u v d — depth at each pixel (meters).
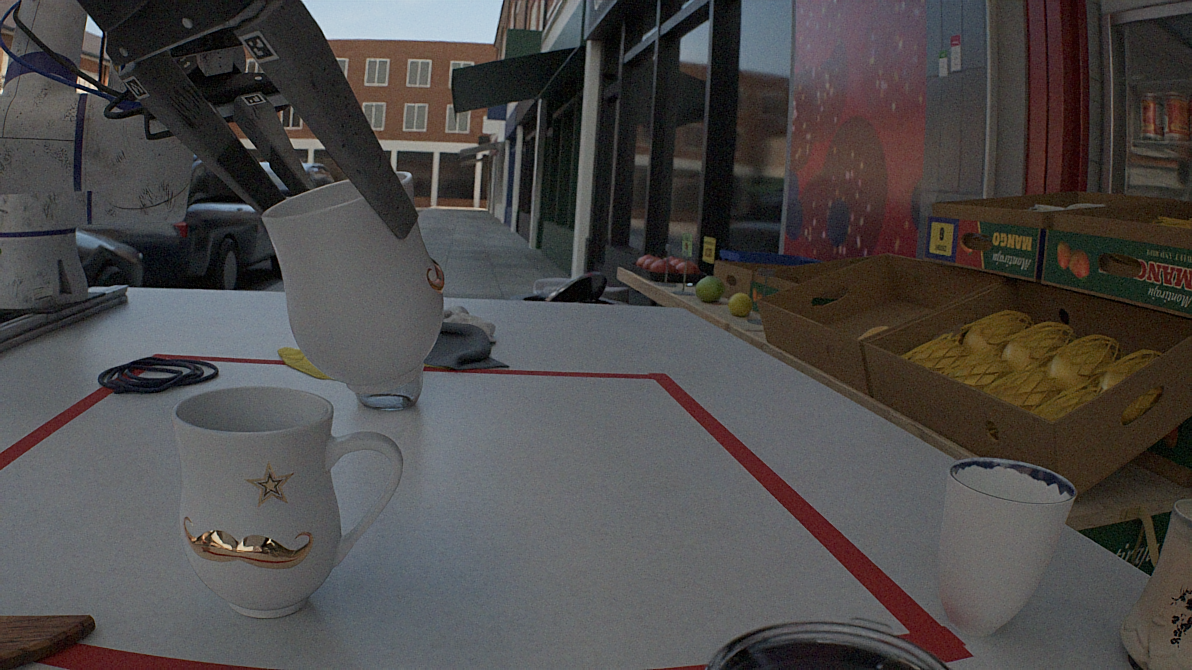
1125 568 0.416
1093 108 1.362
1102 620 0.353
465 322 1.110
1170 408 0.635
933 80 1.826
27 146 0.544
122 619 0.320
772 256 2.531
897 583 0.426
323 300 0.369
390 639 0.349
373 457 0.606
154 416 0.644
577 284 2.334
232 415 0.382
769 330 1.381
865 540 0.492
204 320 1.131
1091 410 0.612
